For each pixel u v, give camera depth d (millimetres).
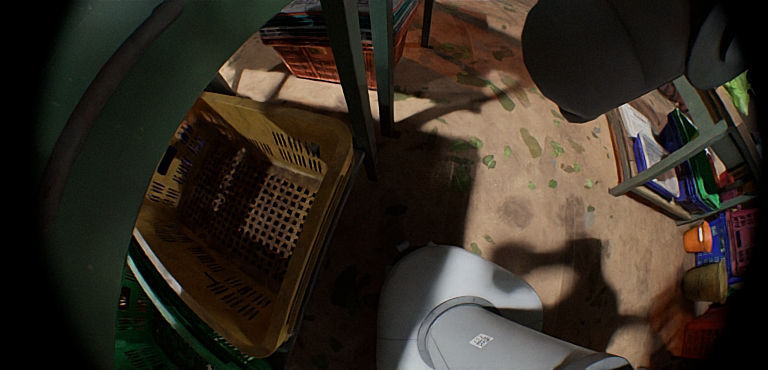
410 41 1095
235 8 93
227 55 106
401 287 401
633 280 542
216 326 210
